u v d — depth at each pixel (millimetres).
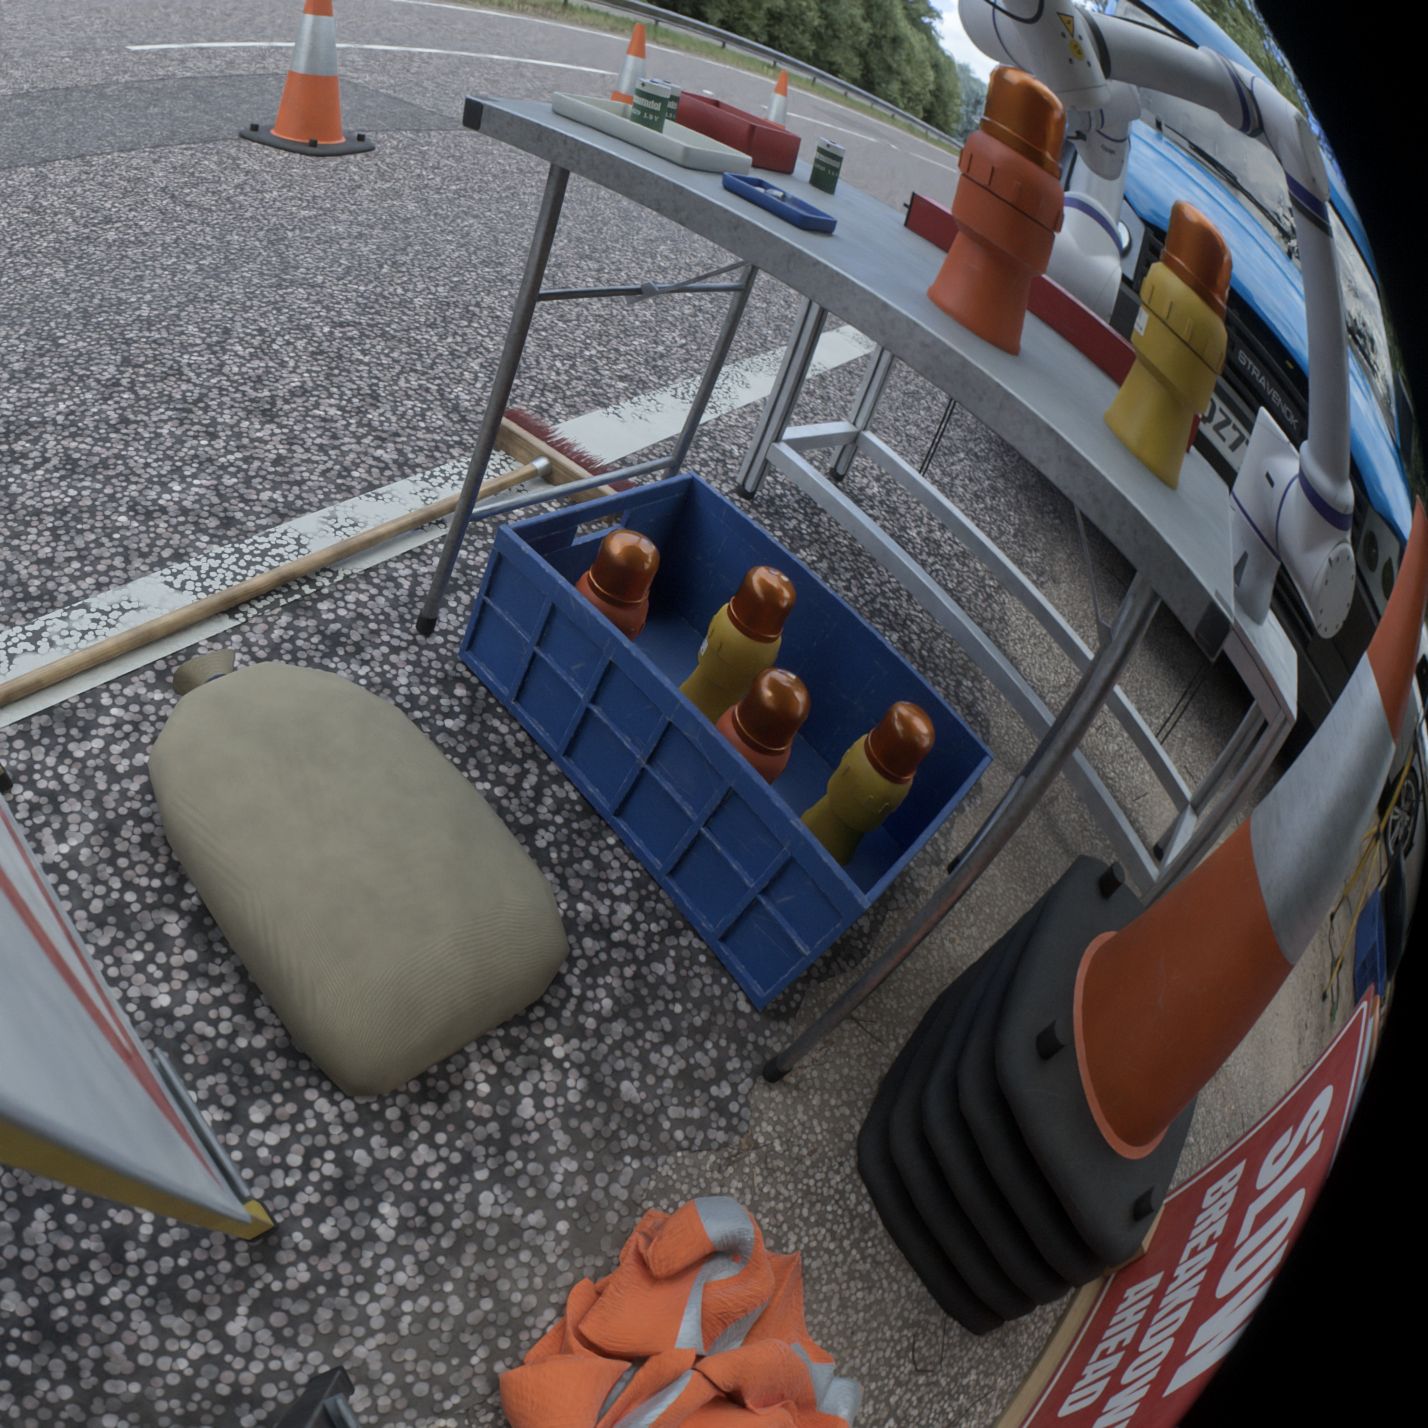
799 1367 472
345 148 3079
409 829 862
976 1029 578
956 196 428
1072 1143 401
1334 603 288
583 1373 531
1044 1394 305
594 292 899
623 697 935
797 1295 568
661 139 634
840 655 997
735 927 840
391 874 828
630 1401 514
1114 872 569
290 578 1267
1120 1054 406
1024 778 787
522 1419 518
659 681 870
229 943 882
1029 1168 445
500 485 1438
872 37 40656
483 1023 799
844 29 36628
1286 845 237
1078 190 752
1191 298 259
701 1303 565
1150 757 904
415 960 774
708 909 875
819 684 1040
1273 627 535
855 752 874
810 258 497
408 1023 757
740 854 818
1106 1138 386
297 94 3011
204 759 938
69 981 384
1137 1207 305
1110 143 526
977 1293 460
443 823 870
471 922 799
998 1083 520
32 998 263
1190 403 300
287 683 1021
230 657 1105
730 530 1124
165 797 935
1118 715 985
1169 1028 349
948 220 656
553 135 670
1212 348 257
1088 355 541
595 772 1007
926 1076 648
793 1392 467
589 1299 616
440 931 790
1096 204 712
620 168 622
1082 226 747
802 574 1027
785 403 1367
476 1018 787
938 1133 560
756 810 779
